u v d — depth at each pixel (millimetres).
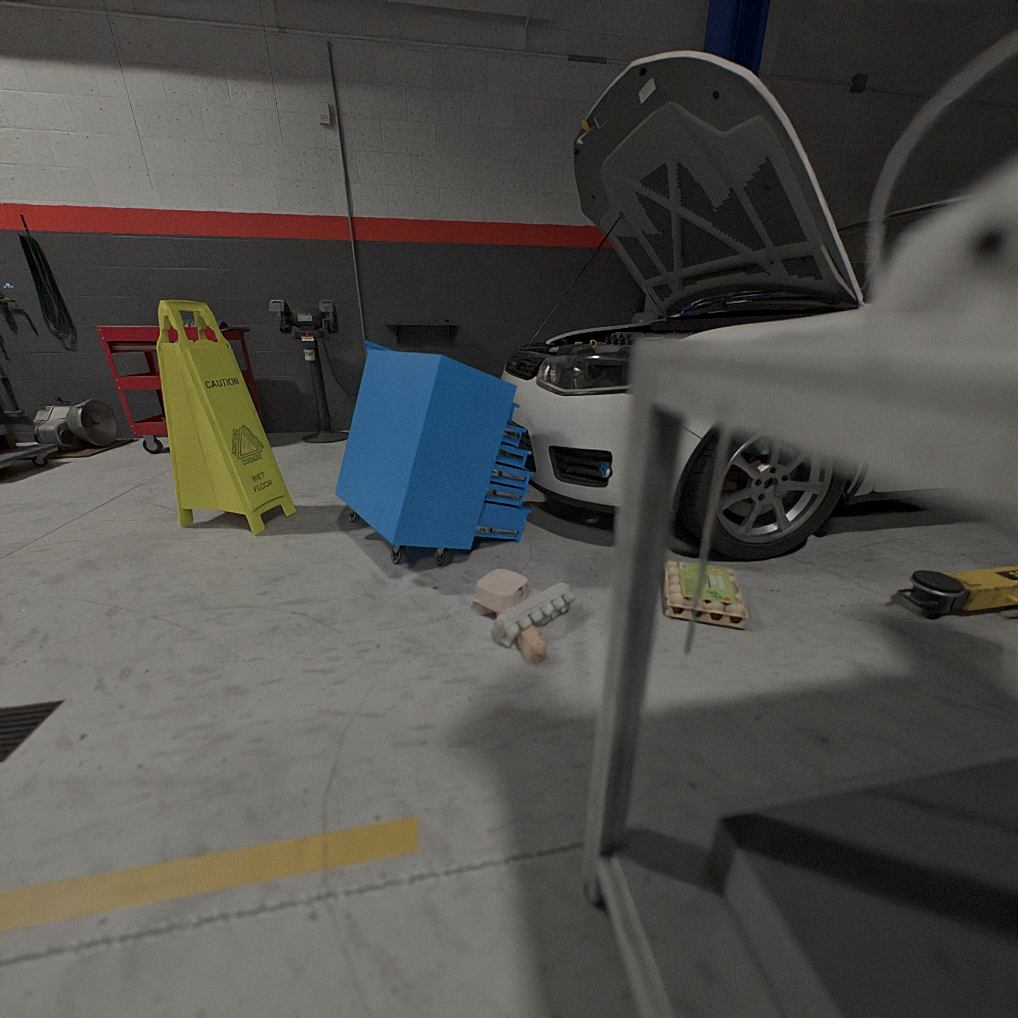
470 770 890
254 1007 578
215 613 1389
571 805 823
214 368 1792
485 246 3627
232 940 642
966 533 1925
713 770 888
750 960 509
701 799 833
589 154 2120
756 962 507
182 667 1165
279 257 3407
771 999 479
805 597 1465
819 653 1210
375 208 3399
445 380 1373
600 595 1479
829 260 1492
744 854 522
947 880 497
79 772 887
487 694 1076
